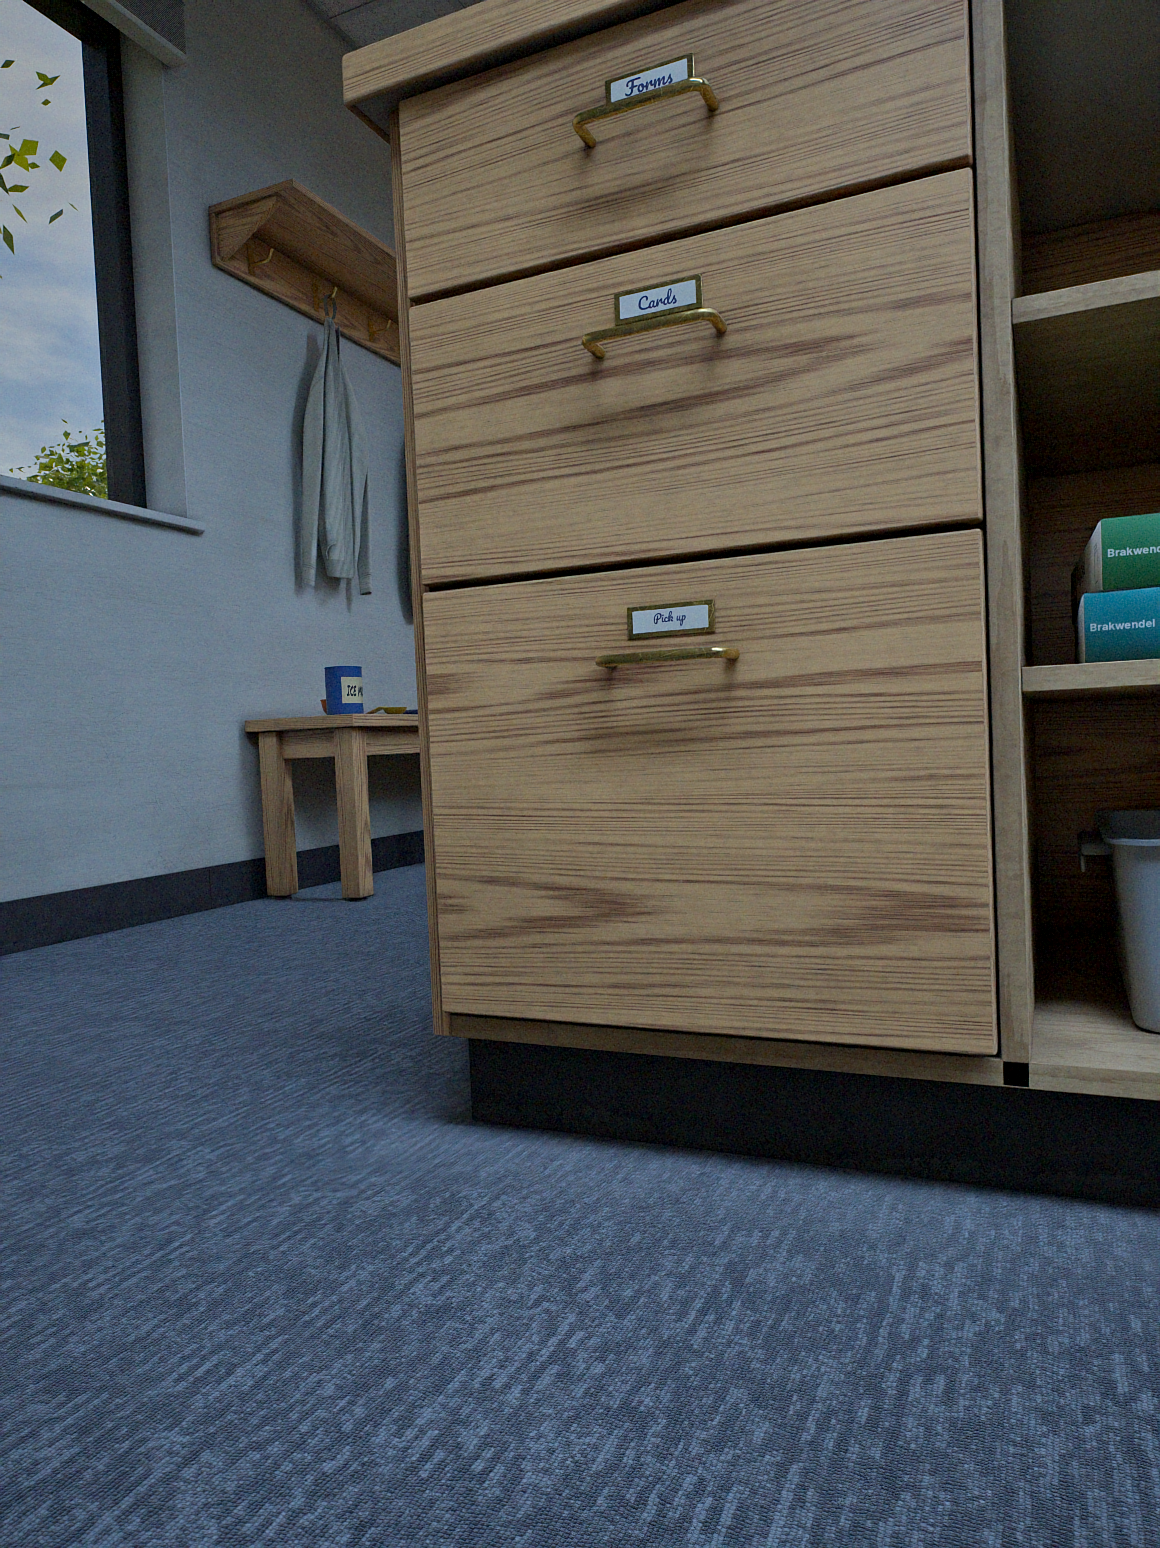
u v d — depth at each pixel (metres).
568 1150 0.917
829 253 0.746
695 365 0.791
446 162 0.870
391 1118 1.016
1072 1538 0.457
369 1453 0.532
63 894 2.104
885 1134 0.839
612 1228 0.767
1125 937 0.798
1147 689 0.806
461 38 0.843
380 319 3.132
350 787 2.473
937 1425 0.535
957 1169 0.818
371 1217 0.802
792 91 0.751
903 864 0.747
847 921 0.765
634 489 0.816
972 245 0.709
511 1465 0.519
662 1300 0.666
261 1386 0.593
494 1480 0.509
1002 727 0.732
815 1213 0.777
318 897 2.597
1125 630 0.741
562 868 0.859
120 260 2.431
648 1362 0.600
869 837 0.756
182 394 2.431
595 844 0.846
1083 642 0.754
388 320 3.052
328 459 2.798
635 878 0.833
